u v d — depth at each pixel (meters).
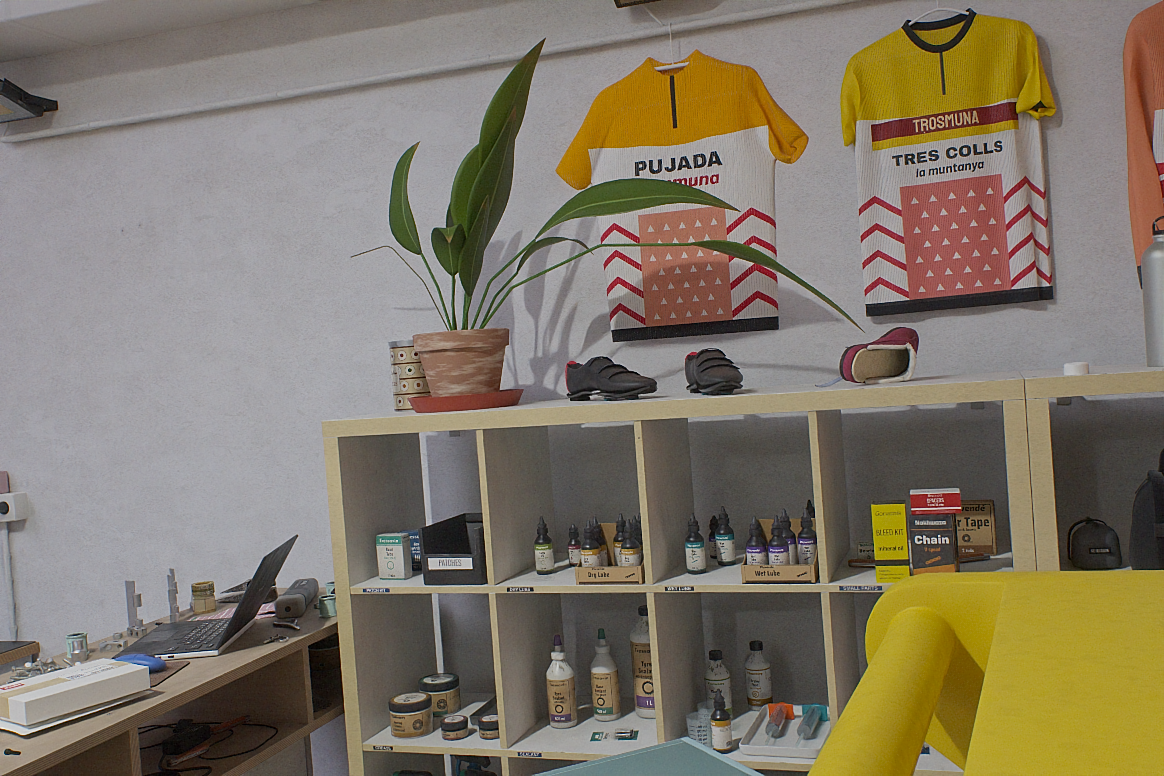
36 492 3.483
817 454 2.233
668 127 2.735
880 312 2.626
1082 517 2.536
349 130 3.075
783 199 2.710
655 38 2.791
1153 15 2.396
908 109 2.568
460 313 2.998
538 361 2.934
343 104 3.077
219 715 2.599
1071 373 2.094
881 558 2.207
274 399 3.195
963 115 2.528
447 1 2.963
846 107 2.607
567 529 2.932
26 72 3.411
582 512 2.916
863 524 2.690
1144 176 2.416
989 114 2.524
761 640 2.783
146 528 3.359
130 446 3.362
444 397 2.545
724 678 2.551
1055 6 2.501
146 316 3.320
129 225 3.322
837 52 2.653
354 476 2.633
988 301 2.552
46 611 3.494
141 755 2.402
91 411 3.401
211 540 3.288
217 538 3.281
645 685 2.607
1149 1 2.442
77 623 3.458
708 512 2.809
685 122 2.721
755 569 2.285
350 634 2.591
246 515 3.245
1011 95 2.497
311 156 3.117
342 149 3.085
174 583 2.832
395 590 2.550
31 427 3.476
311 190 3.123
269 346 3.192
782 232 2.715
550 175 2.897
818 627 2.736
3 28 3.133
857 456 2.686
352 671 2.594
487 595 3.015
